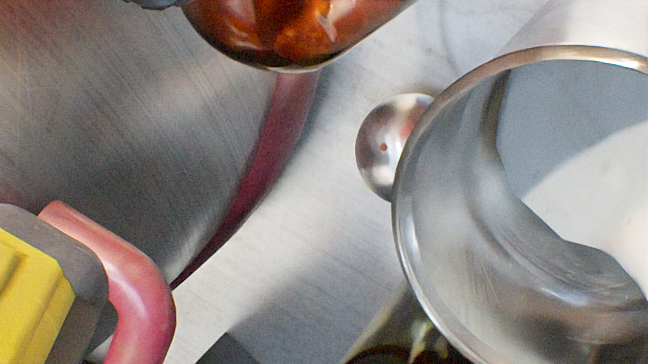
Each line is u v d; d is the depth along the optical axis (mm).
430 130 331
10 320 89
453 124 365
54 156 292
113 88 311
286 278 513
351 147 477
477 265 376
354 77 465
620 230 346
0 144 270
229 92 381
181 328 547
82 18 295
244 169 426
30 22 276
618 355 353
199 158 376
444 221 368
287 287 515
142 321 280
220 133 385
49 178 292
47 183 291
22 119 276
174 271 430
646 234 332
